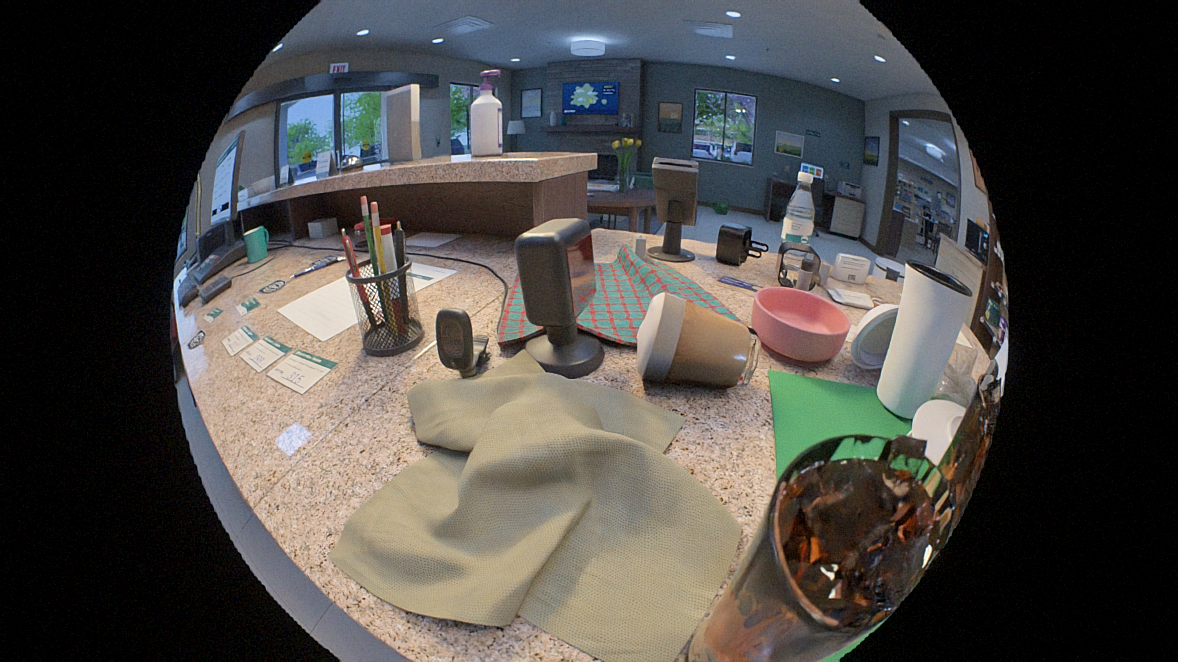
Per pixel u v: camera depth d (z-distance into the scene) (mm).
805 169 5444
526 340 410
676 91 5834
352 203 972
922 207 7553
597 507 230
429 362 381
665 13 3029
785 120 5388
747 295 565
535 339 397
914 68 1585
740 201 6386
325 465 238
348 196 965
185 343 354
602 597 172
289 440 252
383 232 363
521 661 133
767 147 5749
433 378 356
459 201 844
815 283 579
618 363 391
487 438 237
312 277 622
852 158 5184
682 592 173
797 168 5711
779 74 4843
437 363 380
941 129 3125
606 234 865
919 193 7790
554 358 367
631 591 176
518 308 493
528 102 6781
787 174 5739
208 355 342
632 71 5579
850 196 5129
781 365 389
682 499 216
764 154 5829
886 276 1912
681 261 694
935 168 6503
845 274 653
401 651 121
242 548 611
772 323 383
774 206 5842
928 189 7540
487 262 674
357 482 230
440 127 5213
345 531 185
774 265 716
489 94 711
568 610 164
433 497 229
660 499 219
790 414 311
